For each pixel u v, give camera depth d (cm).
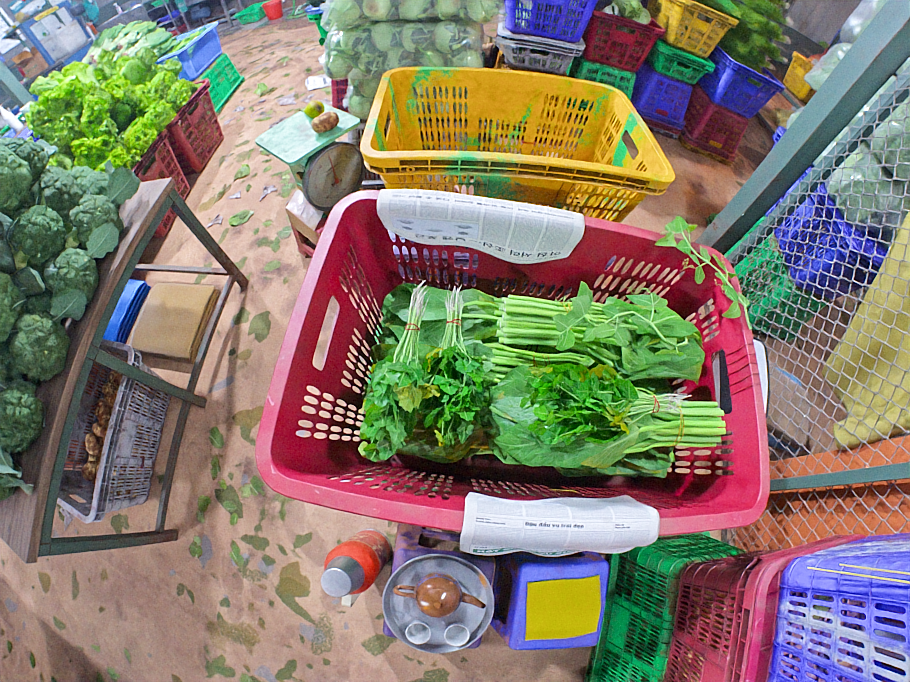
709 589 45.8
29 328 40.8
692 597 50.5
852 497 43.2
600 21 123.3
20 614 59.5
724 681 29.3
